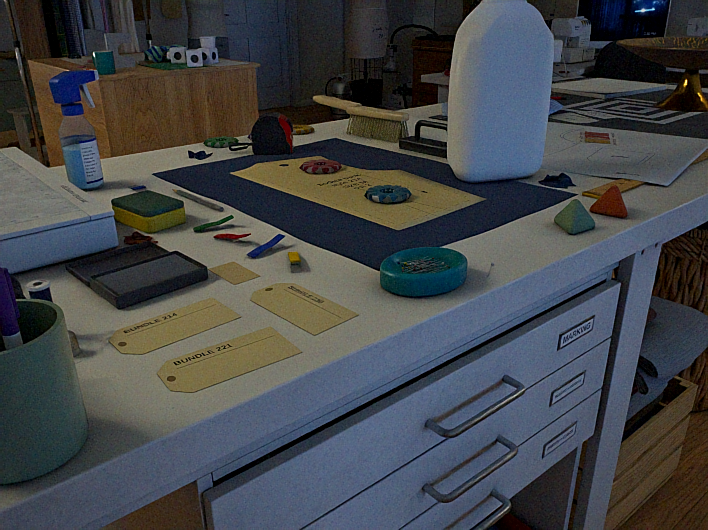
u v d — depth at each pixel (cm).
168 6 597.3
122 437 46.4
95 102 276.4
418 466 78.5
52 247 74.5
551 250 78.7
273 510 63.6
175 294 68.4
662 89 197.6
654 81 407.4
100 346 58.5
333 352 57.0
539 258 76.4
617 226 86.3
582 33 442.2
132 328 61.4
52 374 41.2
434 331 63.9
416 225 87.5
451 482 85.0
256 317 63.3
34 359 39.8
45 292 57.9
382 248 79.8
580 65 429.6
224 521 59.6
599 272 97.9
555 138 136.1
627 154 122.6
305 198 99.0
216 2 488.0
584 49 441.4
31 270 74.8
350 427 67.6
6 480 41.5
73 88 99.5
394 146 132.5
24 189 86.9
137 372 54.4
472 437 84.9
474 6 379.6
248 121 318.5
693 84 165.6
